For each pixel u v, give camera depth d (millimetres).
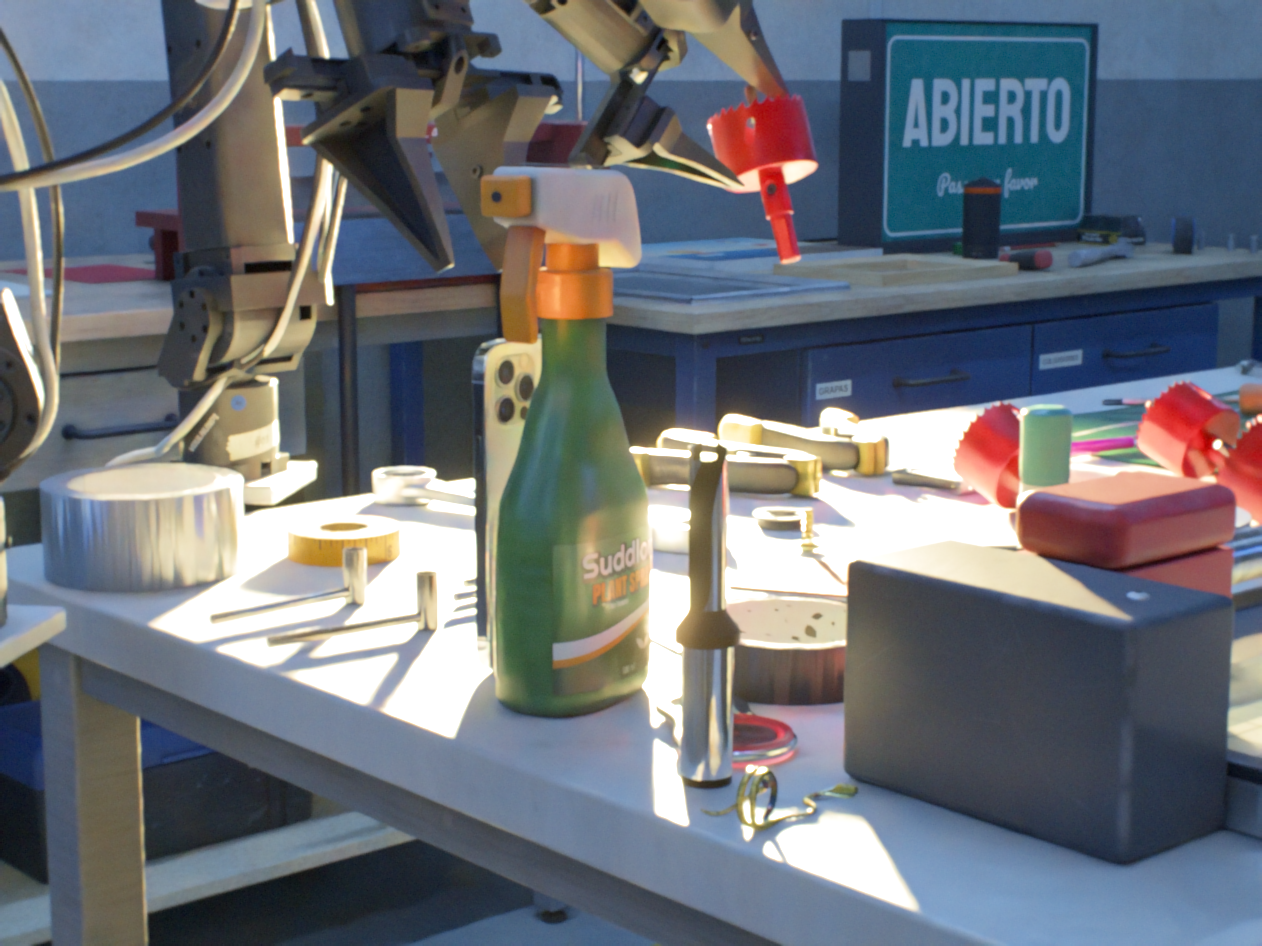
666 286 3267
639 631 934
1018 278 3421
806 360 3123
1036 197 4080
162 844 2804
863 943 717
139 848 1235
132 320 2473
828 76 4163
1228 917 696
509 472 966
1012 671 761
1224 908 703
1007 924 689
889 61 3772
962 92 3906
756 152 1220
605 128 1185
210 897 3165
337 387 3524
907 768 803
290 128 2606
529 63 3692
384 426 3594
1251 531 907
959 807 787
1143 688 729
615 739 879
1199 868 738
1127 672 725
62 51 3141
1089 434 1614
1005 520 1313
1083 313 3539
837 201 4224
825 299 3100
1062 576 786
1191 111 4933
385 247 2653
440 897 3164
